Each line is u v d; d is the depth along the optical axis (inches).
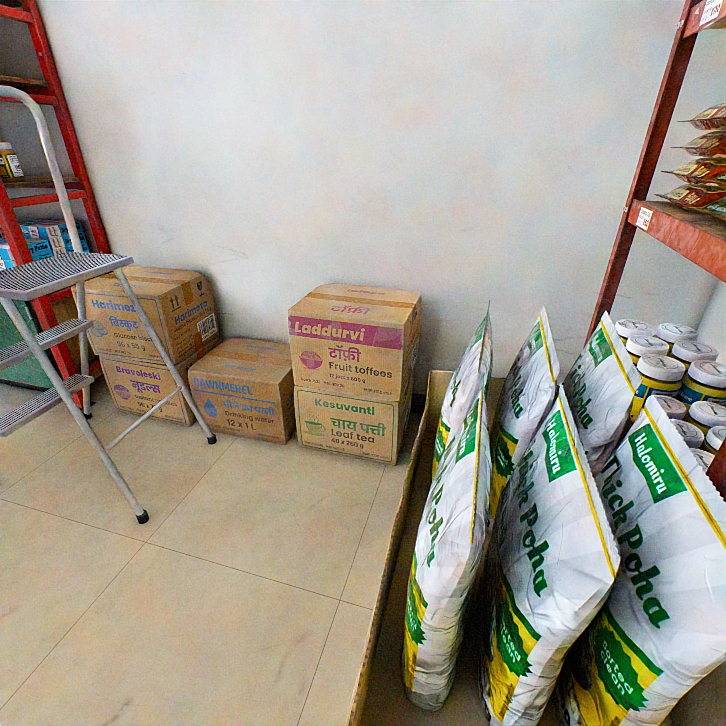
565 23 40.87
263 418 59.65
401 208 53.67
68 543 46.45
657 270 48.59
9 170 56.08
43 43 56.06
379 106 48.92
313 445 59.77
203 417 63.10
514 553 12.62
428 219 53.34
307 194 56.37
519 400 18.07
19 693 33.86
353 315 48.57
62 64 57.73
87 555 45.10
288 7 46.90
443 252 54.76
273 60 49.87
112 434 63.62
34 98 56.08
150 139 59.19
